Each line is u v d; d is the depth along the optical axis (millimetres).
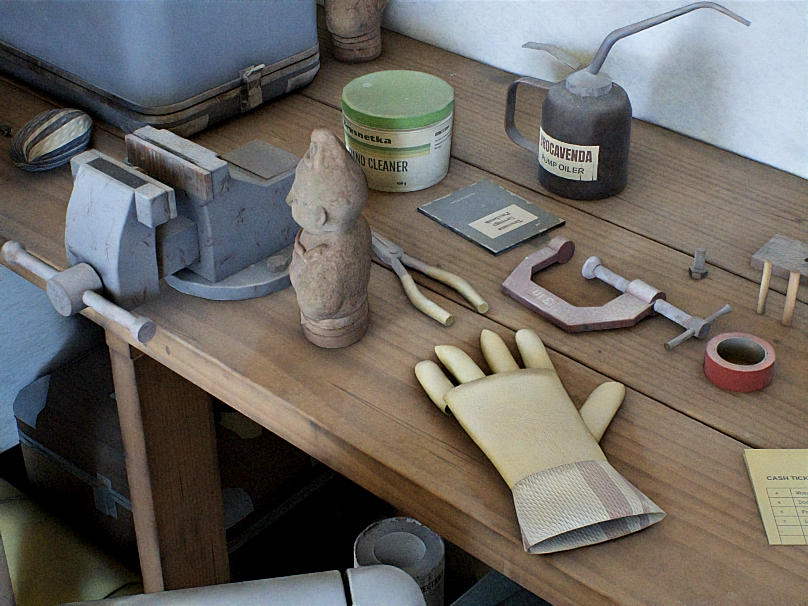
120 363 1354
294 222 1225
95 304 1093
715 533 949
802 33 1304
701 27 1377
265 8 1427
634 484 990
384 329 1150
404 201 1325
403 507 1018
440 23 1615
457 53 1616
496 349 1099
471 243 1262
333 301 1071
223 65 1413
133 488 1446
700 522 958
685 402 1068
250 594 780
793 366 1106
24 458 1949
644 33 1426
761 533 949
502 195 1326
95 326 2105
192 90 1395
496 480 994
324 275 1068
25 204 1323
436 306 1159
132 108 1393
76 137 1367
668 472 1001
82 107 1463
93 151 1137
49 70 1470
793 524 953
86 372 1944
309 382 1091
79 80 1438
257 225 1191
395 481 1011
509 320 1160
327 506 1878
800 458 1004
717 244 1259
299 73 1499
